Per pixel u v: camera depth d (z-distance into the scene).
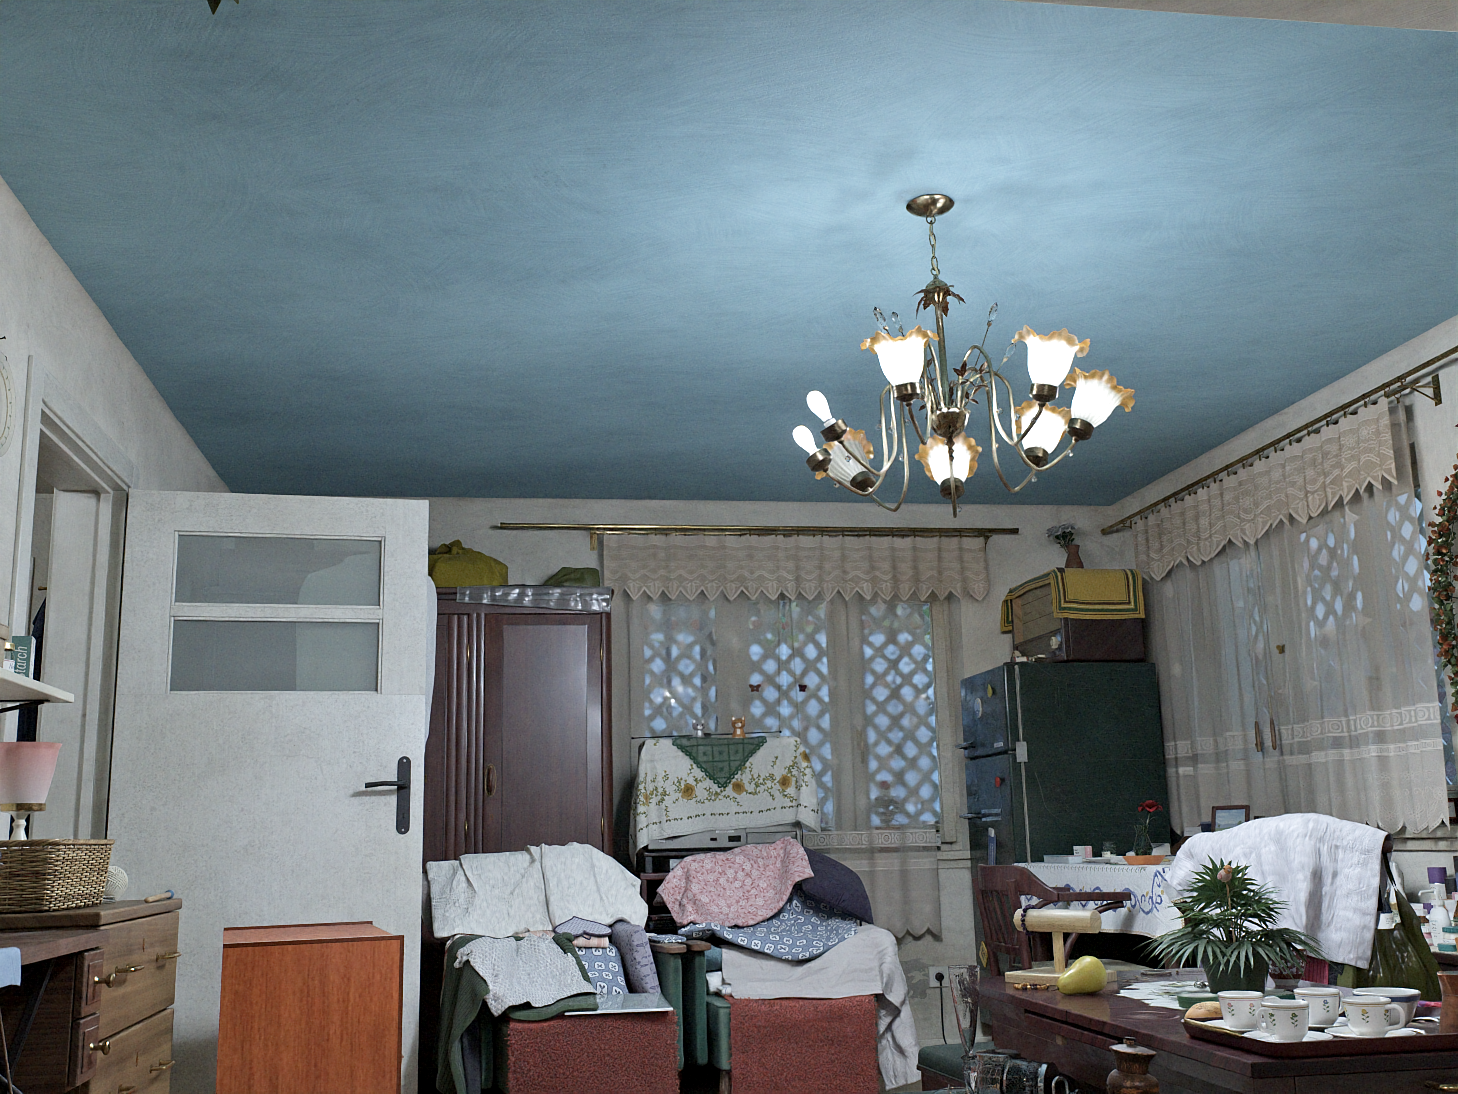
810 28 2.714
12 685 2.852
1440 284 4.096
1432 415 4.510
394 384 4.718
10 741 3.392
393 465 5.710
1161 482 6.294
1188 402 5.155
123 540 4.460
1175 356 4.650
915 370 3.098
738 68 2.847
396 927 4.398
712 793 5.577
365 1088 3.239
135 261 3.694
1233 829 3.731
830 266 3.841
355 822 4.427
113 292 3.893
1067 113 3.061
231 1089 3.151
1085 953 5.690
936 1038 6.159
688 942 4.623
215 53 2.748
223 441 5.317
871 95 2.964
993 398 3.256
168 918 3.117
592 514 6.375
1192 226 3.652
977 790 6.176
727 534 6.380
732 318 4.203
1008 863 5.801
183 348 4.334
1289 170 3.358
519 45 2.745
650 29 2.703
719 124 3.066
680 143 3.144
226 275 3.797
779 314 4.181
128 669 4.342
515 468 5.804
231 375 4.589
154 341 4.269
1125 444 5.692
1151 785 5.877
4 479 3.376
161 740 4.327
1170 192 3.454
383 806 4.458
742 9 2.646
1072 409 3.360
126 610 4.374
